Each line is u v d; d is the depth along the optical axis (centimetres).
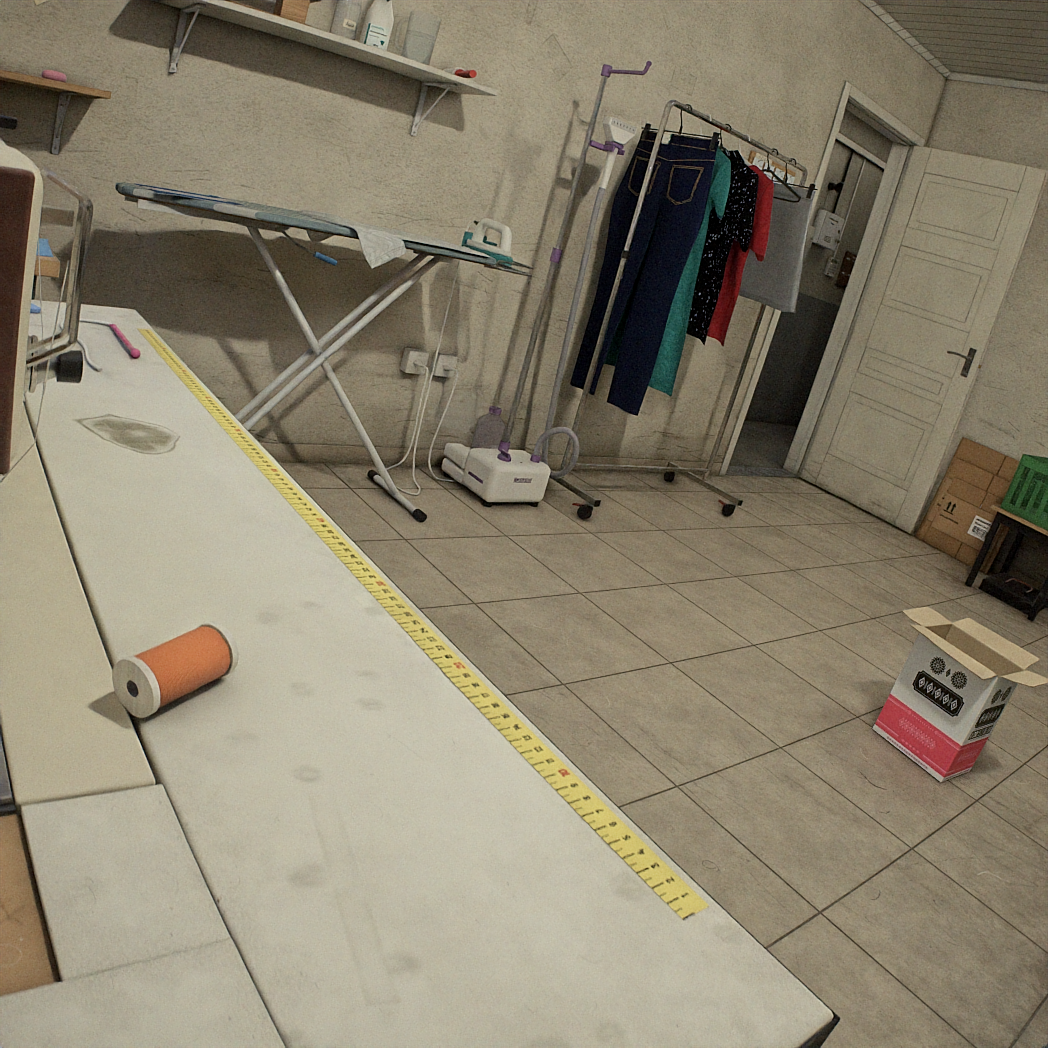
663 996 28.9
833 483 480.1
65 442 62.5
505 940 29.8
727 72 329.5
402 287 246.1
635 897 33.7
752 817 166.5
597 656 216.8
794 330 642.1
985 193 398.3
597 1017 27.3
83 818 29.4
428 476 316.6
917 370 436.0
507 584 244.3
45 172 32.7
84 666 37.9
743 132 349.9
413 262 253.4
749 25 324.8
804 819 169.9
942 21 351.1
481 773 39.1
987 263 400.3
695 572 295.4
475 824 35.6
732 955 31.6
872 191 627.8
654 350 300.4
